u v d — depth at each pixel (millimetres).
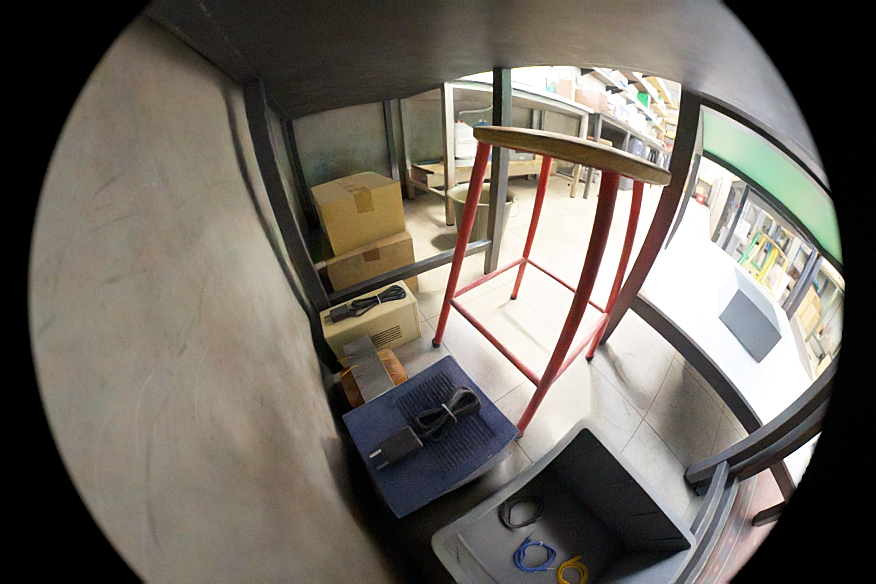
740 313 247
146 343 59
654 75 143
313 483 186
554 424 452
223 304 175
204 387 105
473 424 288
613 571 127
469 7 126
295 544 88
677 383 437
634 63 144
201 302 135
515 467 391
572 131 1924
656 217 333
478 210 864
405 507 201
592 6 64
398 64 367
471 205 357
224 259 198
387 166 1394
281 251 496
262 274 323
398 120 1224
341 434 394
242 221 276
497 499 218
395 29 182
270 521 86
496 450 251
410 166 1403
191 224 133
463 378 337
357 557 141
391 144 1248
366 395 406
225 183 220
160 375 64
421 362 614
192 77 80
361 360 466
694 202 2738
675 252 582
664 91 1808
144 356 55
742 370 193
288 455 176
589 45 154
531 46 224
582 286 235
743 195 409
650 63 116
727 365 225
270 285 349
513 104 1341
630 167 145
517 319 708
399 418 293
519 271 666
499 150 554
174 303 97
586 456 280
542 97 934
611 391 484
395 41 228
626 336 609
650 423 383
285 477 146
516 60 318
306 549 93
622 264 356
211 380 117
